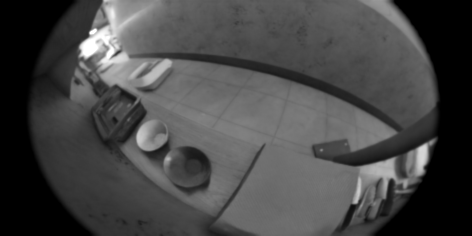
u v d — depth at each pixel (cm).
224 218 11.3
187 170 24.5
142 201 11.0
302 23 52.1
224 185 23.3
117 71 160.6
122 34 122.0
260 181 15.9
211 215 17.4
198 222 12.2
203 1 57.2
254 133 73.1
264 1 46.4
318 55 69.1
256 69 114.3
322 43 58.1
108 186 8.0
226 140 31.3
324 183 13.7
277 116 80.6
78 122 14.4
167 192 21.0
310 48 67.7
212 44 104.6
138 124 34.7
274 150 19.4
